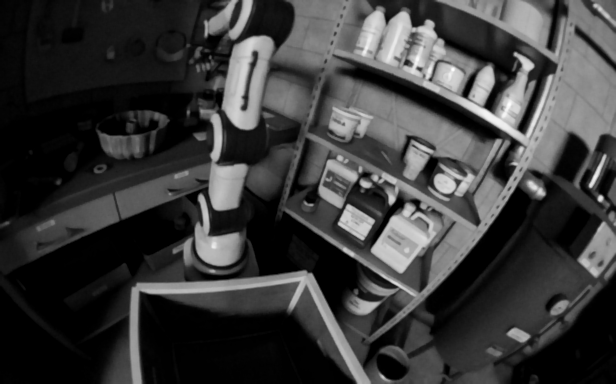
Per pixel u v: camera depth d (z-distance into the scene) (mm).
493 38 515
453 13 520
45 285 538
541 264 492
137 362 279
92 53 500
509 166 740
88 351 479
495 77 756
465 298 823
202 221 527
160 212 1129
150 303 482
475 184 959
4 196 148
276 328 906
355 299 1156
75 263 631
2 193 139
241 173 465
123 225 1031
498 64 706
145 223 1050
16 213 174
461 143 952
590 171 405
